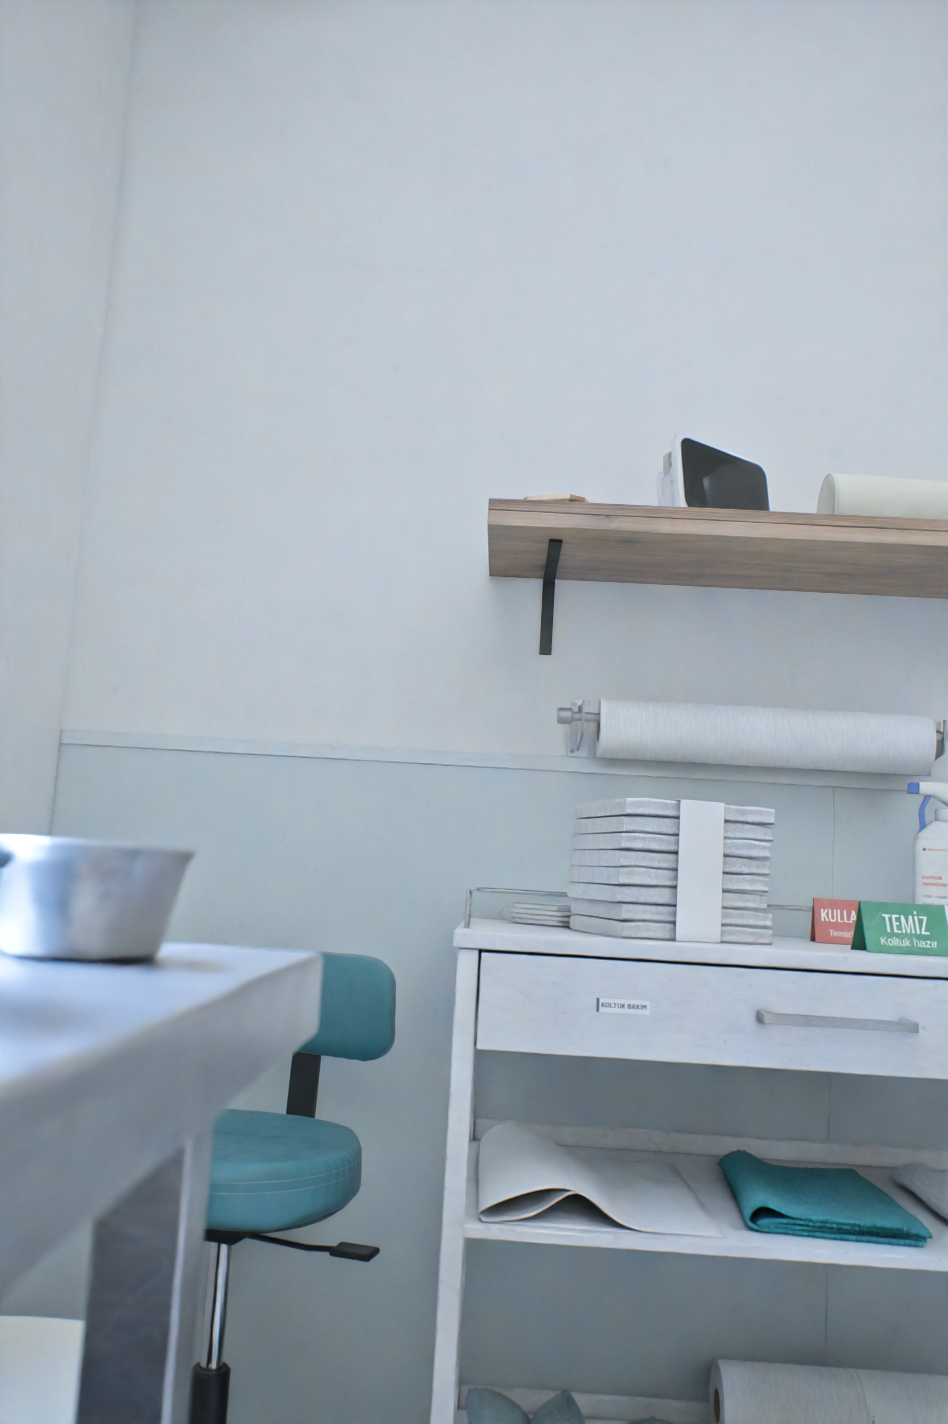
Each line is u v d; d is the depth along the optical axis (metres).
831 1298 1.755
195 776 1.895
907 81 2.034
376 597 1.930
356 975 1.691
